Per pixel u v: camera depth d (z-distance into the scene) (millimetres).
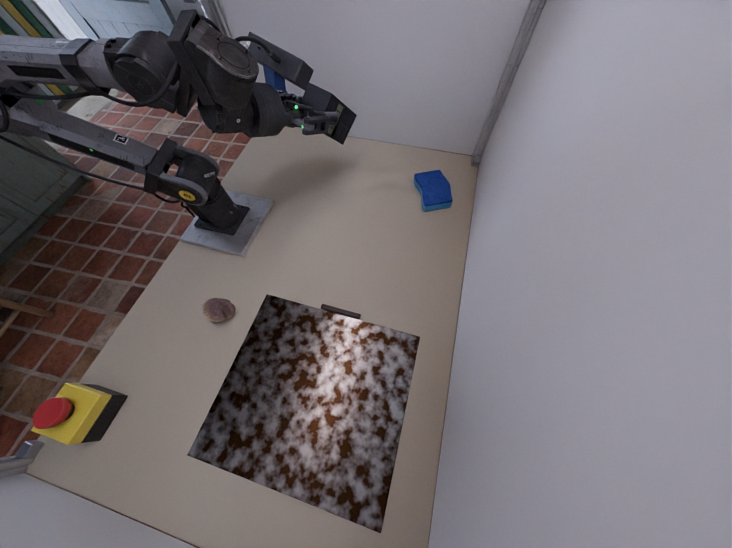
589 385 148
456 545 278
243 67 331
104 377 490
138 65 314
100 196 1880
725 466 86
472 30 497
